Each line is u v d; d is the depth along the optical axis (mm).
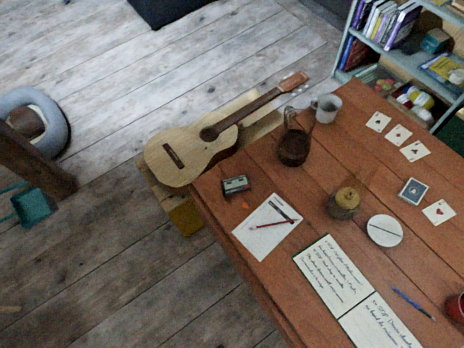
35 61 2600
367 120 1184
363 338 834
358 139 1147
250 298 1599
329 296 892
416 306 864
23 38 2756
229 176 1112
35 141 2120
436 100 1986
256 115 1600
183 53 2521
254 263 959
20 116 2131
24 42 2728
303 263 941
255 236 999
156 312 1599
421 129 1147
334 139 1154
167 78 2400
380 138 1142
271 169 1113
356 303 879
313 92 2226
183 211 1480
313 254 952
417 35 1827
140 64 2495
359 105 1221
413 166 1078
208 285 1644
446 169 1064
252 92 1677
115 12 2842
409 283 901
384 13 1681
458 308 801
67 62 2566
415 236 964
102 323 1594
